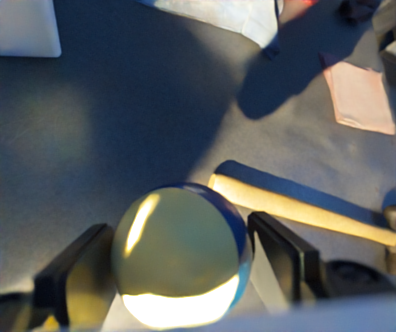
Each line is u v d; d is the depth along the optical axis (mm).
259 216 84
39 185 211
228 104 326
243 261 72
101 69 268
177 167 268
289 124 362
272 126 347
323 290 52
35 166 214
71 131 235
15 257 190
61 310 53
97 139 243
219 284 65
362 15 522
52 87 241
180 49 322
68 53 258
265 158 323
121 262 70
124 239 72
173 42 321
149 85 286
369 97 468
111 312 204
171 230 67
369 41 555
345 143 403
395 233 343
